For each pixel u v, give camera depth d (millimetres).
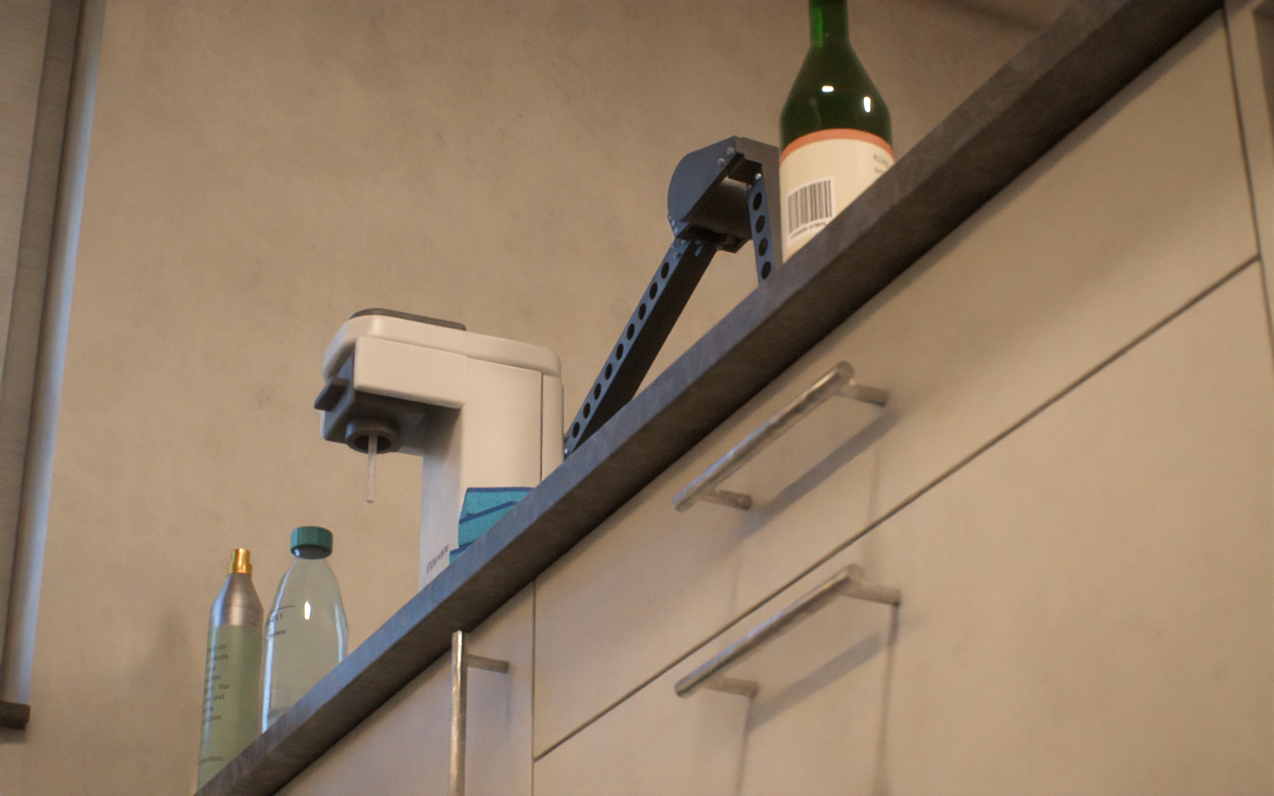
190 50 3141
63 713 2696
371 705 2079
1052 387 1267
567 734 1722
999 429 1304
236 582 2728
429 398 2376
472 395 2397
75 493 2812
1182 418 1162
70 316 2904
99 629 2757
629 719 1637
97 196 2988
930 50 3770
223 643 2684
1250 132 1159
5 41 3172
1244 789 1067
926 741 1306
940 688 1304
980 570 1293
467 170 3265
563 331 3227
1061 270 1282
